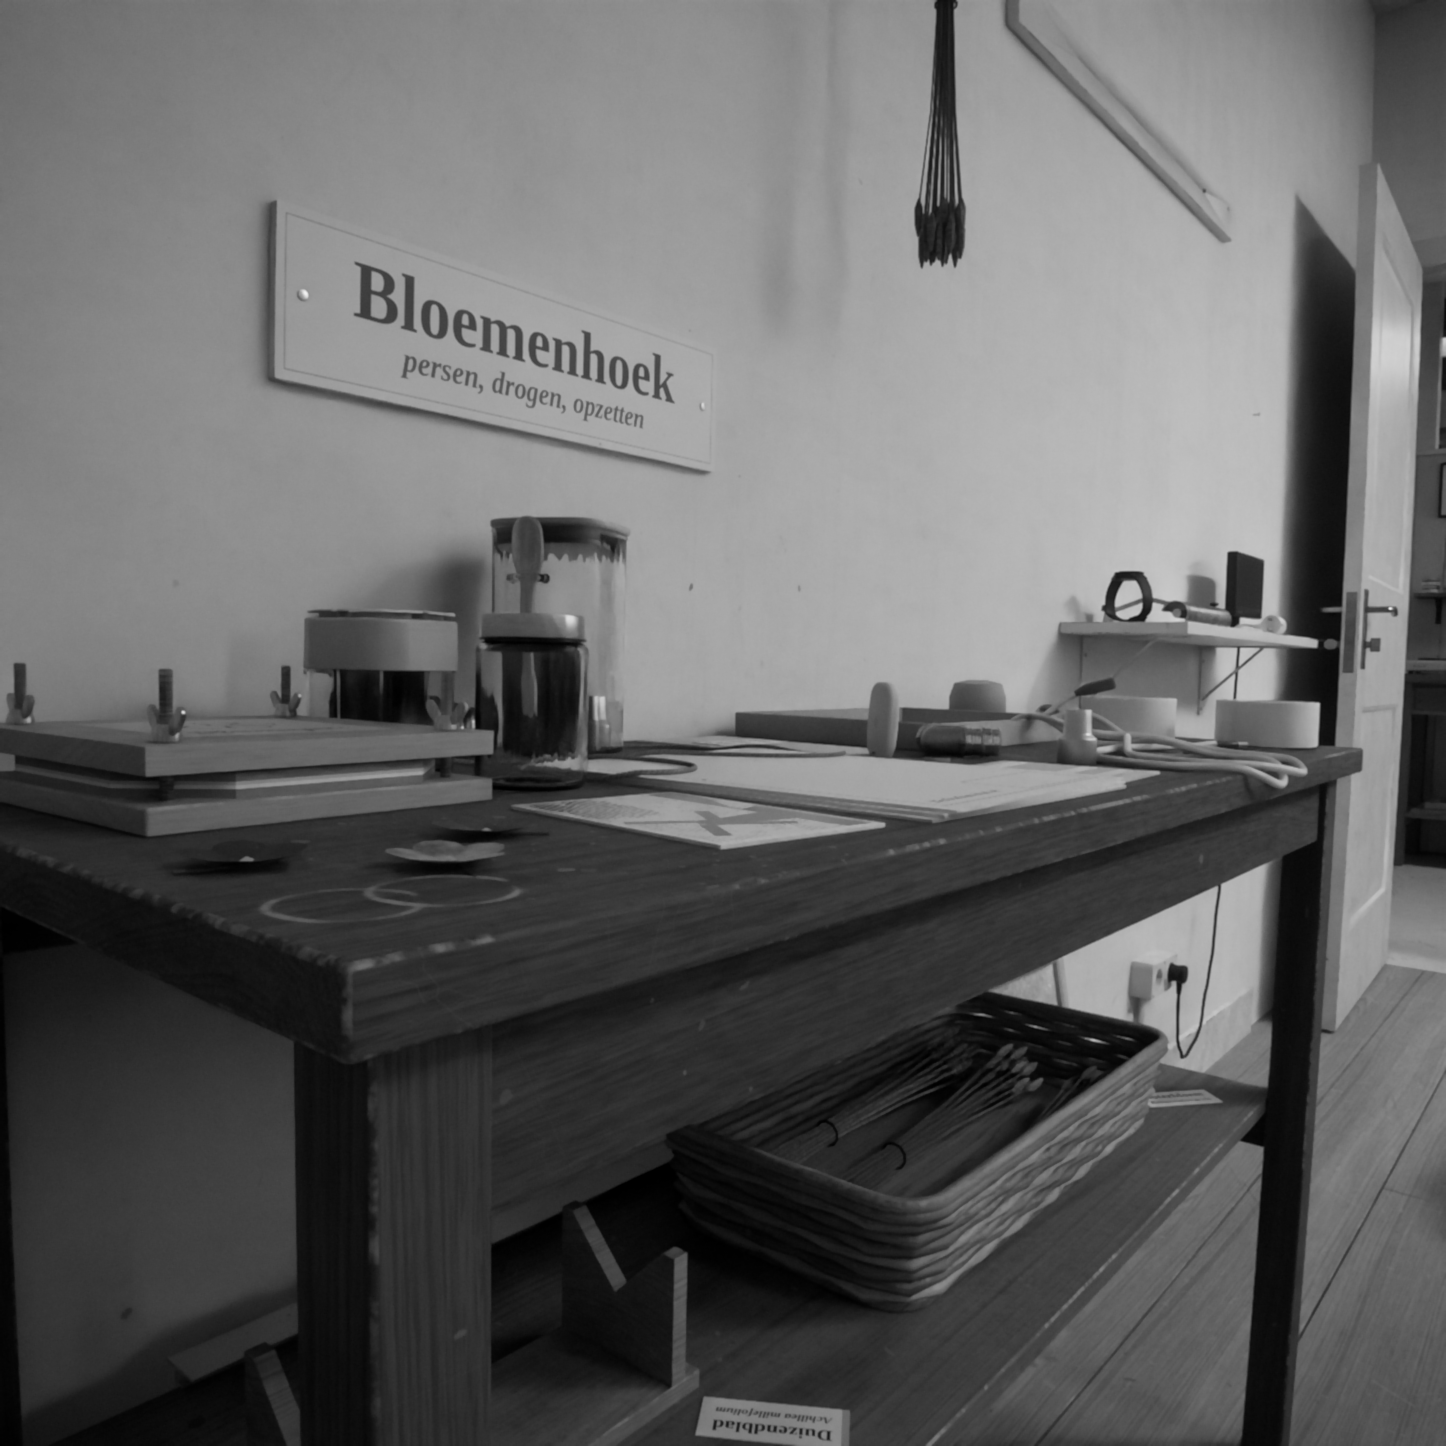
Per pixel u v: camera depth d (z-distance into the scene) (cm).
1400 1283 160.7
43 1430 69.0
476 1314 33.2
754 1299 80.6
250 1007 30.1
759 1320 78.0
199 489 73.7
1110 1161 104.6
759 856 43.6
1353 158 319.9
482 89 88.8
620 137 100.6
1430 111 327.8
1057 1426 129.3
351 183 80.7
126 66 68.4
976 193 150.6
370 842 44.7
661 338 104.8
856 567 133.3
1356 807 279.3
